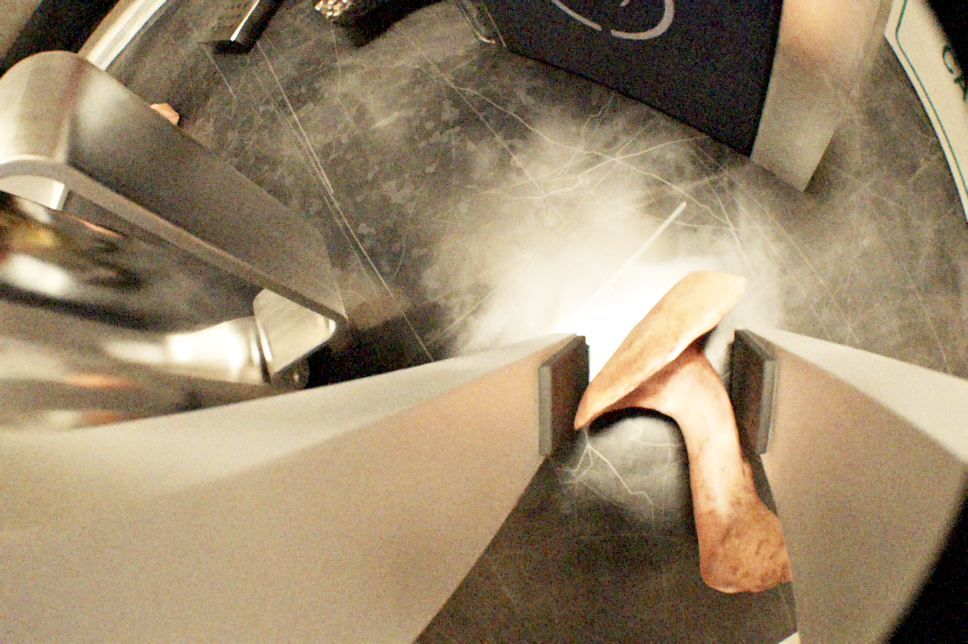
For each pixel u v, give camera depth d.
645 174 0.102
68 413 0.062
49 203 0.238
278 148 0.155
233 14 0.176
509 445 0.056
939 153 0.060
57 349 0.062
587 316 0.102
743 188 0.091
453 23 0.137
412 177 0.129
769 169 0.088
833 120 0.057
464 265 0.117
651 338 0.064
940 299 0.058
